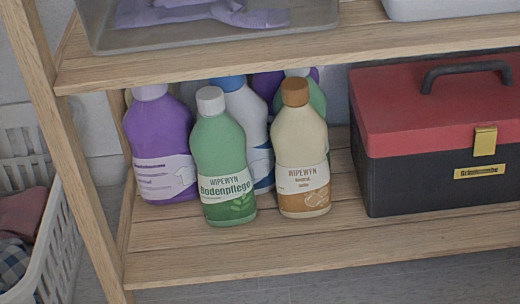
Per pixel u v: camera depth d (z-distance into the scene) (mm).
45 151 1432
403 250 1105
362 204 1206
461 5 890
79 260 1279
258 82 1222
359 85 1176
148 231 1204
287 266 1104
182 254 1150
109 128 1404
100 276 1082
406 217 1167
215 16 957
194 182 1236
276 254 1128
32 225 1322
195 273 1111
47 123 890
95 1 969
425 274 1186
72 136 932
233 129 1079
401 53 861
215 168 1111
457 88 1139
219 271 1110
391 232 1142
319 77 1355
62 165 936
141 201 1273
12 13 788
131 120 1145
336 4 913
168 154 1187
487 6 893
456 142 1077
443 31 878
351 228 1162
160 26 973
